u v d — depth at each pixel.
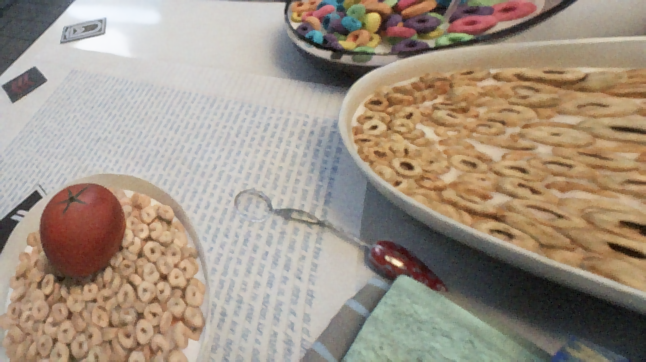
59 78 0.525
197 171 0.351
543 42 0.287
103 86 0.482
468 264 0.263
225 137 0.369
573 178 0.245
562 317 0.250
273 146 0.347
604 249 0.223
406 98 0.287
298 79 0.395
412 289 0.238
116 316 0.245
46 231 0.245
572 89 0.277
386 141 0.273
